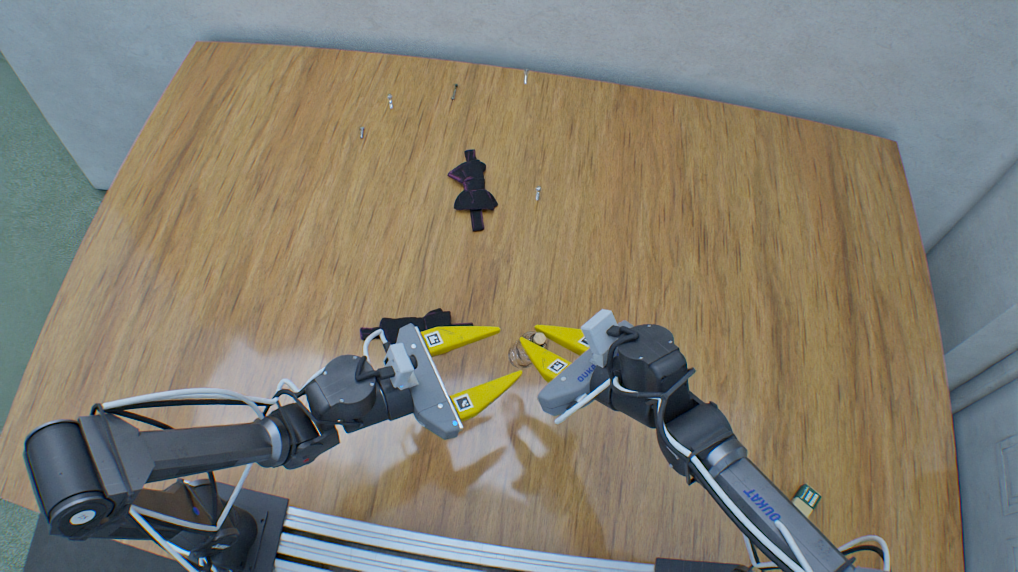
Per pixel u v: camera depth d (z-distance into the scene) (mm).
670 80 1342
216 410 947
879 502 913
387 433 947
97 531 518
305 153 1202
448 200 1160
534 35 1293
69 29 1385
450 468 926
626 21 1225
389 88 1295
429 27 1310
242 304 1039
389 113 1260
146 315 1019
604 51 1303
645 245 1132
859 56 1178
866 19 1096
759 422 978
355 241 1109
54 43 1432
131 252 1078
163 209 1127
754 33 1190
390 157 1204
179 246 1089
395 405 725
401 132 1236
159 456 519
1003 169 1344
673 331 1052
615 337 682
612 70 1345
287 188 1160
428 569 825
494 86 1309
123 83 1560
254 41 1394
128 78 1541
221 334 1011
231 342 1005
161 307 1028
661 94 1323
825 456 952
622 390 632
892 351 1048
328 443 706
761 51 1226
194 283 1054
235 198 1145
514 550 843
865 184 1237
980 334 1423
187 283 1053
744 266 1121
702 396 997
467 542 846
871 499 916
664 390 610
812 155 1266
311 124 1239
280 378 980
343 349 1010
